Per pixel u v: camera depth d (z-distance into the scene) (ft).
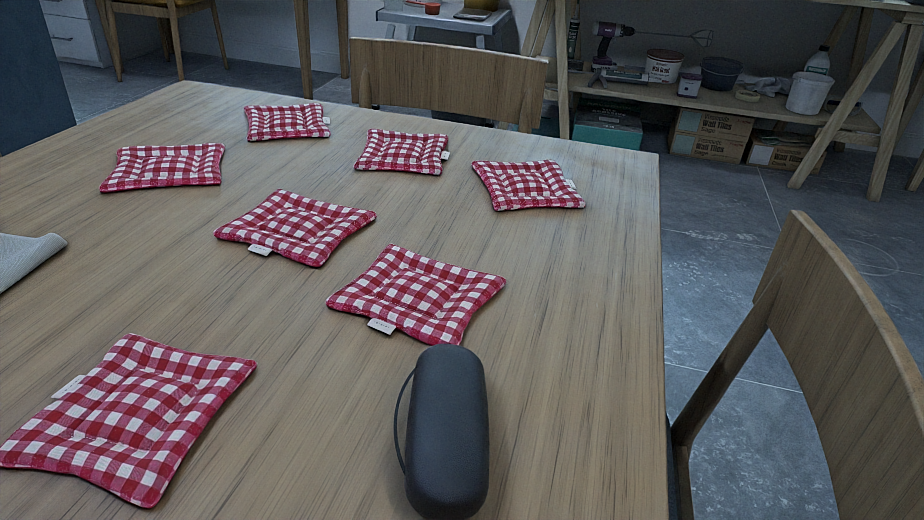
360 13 11.591
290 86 11.445
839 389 1.930
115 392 1.562
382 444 1.516
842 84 10.079
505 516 1.369
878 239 7.773
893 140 8.248
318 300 1.992
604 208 2.675
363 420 1.577
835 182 9.229
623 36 10.578
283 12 11.988
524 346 1.863
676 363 5.523
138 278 2.032
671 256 7.100
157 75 11.502
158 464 1.380
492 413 1.625
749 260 7.134
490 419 1.607
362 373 1.722
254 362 1.691
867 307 1.851
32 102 6.397
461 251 2.301
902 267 7.218
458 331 1.850
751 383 5.362
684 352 5.660
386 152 2.958
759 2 9.776
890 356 1.674
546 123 10.354
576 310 2.034
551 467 1.490
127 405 1.512
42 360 1.687
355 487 1.408
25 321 1.817
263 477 1.415
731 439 4.804
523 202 2.602
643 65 10.742
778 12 9.780
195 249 2.200
